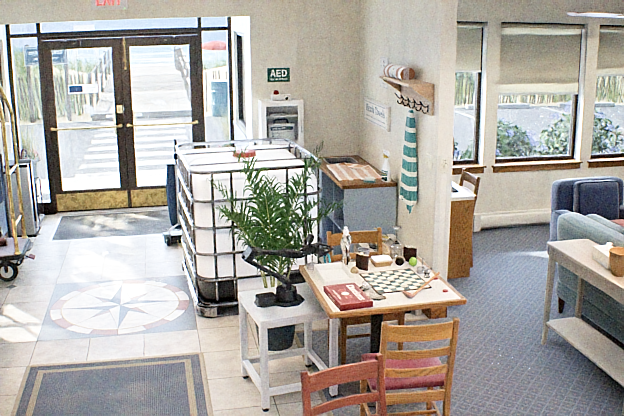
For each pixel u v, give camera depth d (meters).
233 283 5.609
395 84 5.865
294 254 4.326
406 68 5.453
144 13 6.540
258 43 6.837
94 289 6.182
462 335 5.280
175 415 4.225
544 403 4.309
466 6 7.175
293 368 4.813
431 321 5.531
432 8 5.135
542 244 7.322
